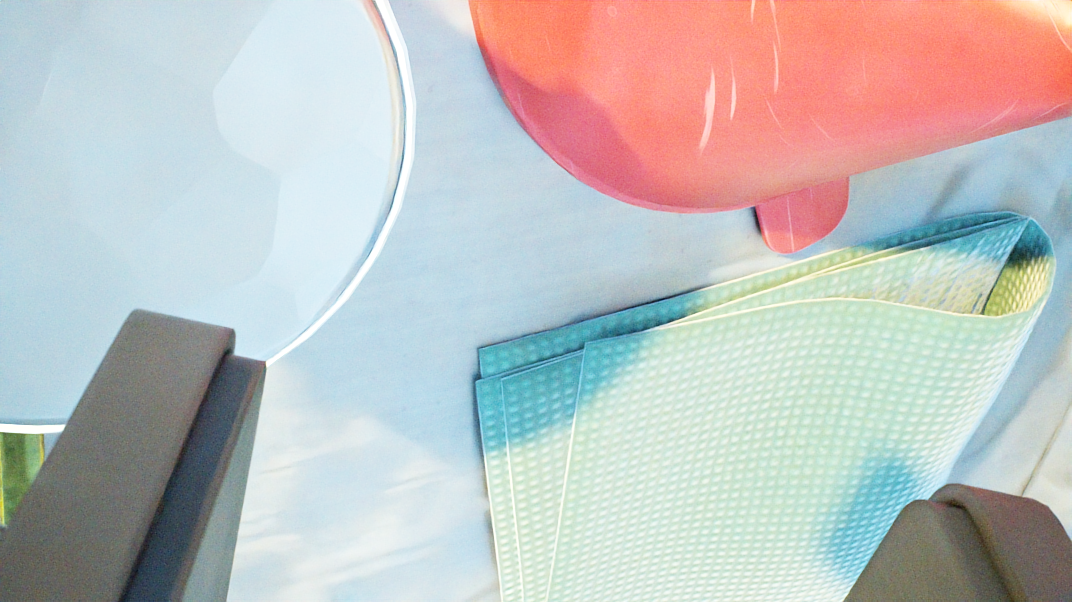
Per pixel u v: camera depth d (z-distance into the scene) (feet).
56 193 0.355
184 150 0.366
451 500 0.778
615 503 0.831
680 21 0.493
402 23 0.541
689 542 0.894
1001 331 0.781
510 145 0.615
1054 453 1.148
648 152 0.578
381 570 0.790
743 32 0.481
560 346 0.725
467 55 0.568
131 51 0.338
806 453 0.866
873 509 0.899
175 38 0.342
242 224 0.392
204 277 0.398
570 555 0.846
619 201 0.677
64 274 0.373
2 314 0.372
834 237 0.792
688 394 0.788
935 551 0.198
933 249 0.798
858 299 0.789
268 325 0.424
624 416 0.771
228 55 0.353
